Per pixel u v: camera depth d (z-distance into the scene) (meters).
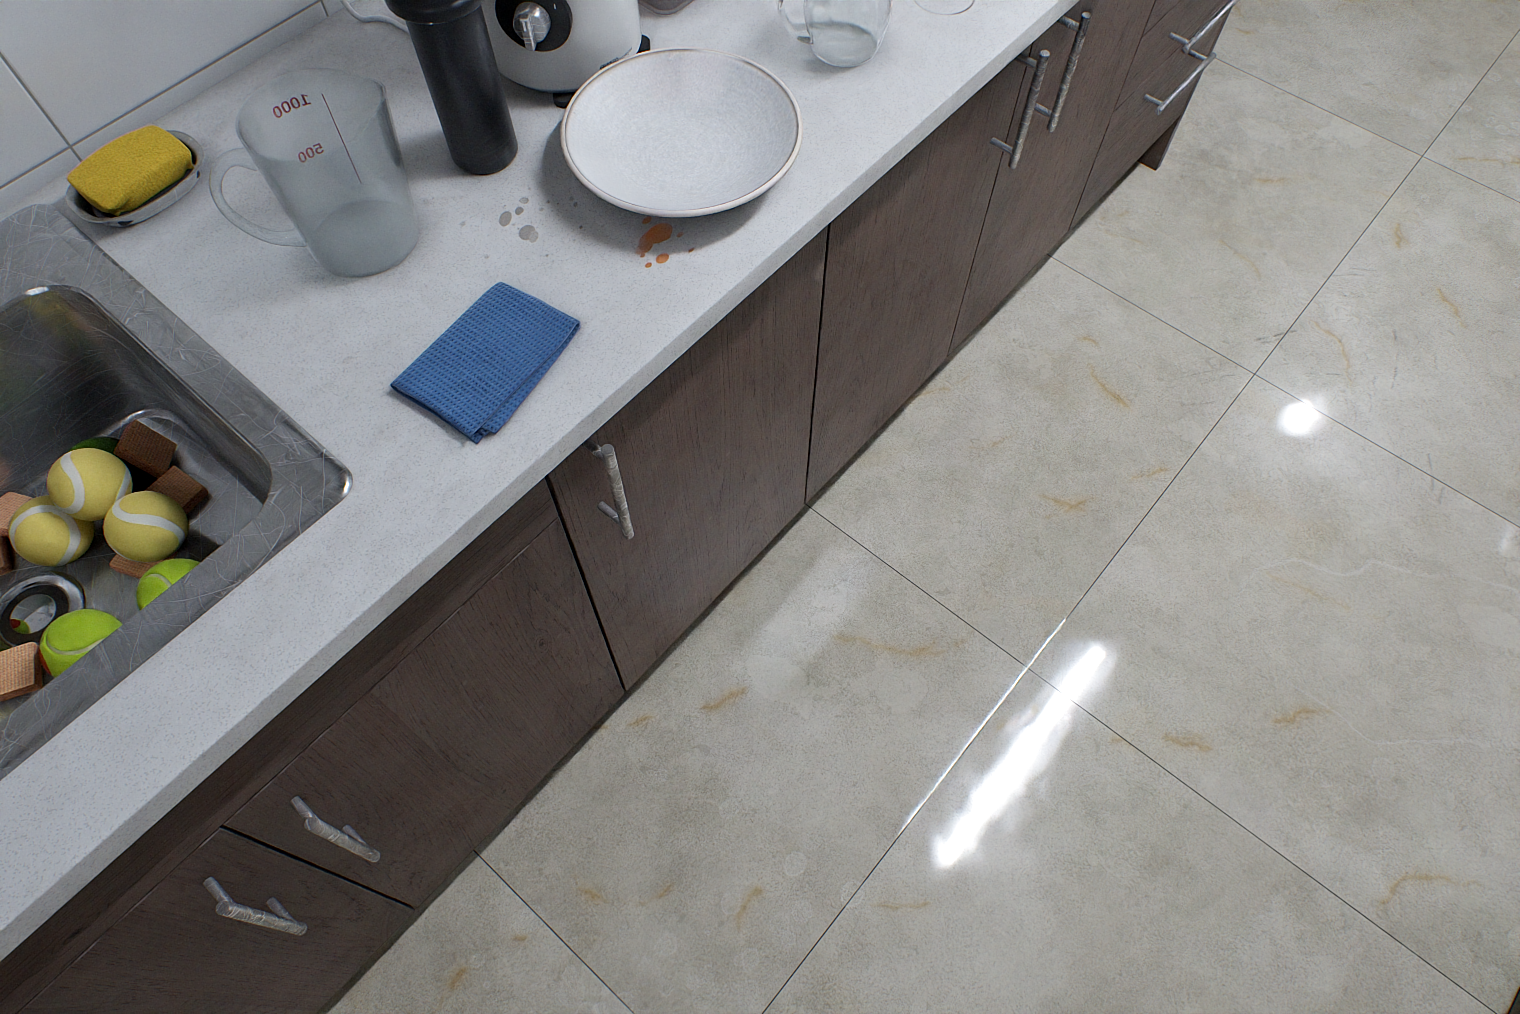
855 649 1.665
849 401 1.483
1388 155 2.226
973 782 1.558
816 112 1.010
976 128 1.237
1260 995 1.413
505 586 0.985
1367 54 2.392
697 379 1.045
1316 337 1.980
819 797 1.548
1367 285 2.044
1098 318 2.004
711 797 1.548
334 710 0.874
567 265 0.913
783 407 1.287
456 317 0.883
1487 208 2.147
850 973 1.428
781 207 0.947
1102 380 1.930
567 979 1.425
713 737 1.594
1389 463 1.838
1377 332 1.985
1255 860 1.501
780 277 1.056
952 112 1.050
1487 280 2.050
